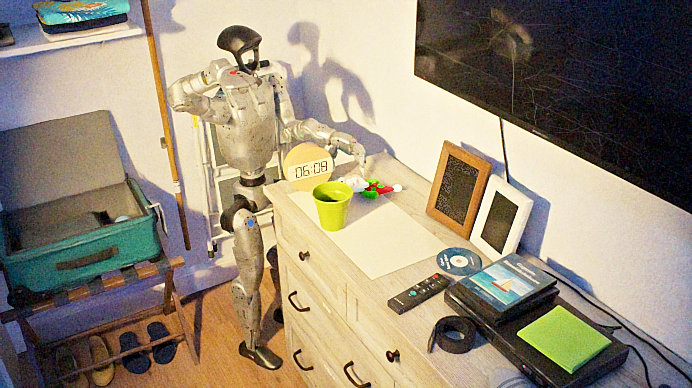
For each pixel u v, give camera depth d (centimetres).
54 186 215.0
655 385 120.5
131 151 236.0
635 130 111.2
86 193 223.2
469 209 163.1
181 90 169.2
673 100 102.8
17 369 233.8
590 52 115.3
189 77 166.3
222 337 254.8
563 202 146.9
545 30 123.5
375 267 155.4
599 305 141.7
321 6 227.7
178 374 237.2
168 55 226.7
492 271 139.6
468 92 150.4
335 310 173.8
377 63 204.2
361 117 224.2
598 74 115.1
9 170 207.4
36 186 212.1
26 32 187.6
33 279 192.5
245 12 234.7
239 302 227.8
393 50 193.6
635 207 128.7
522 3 126.9
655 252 127.2
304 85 260.6
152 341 245.9
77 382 229.5
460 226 166.6
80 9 180.4
